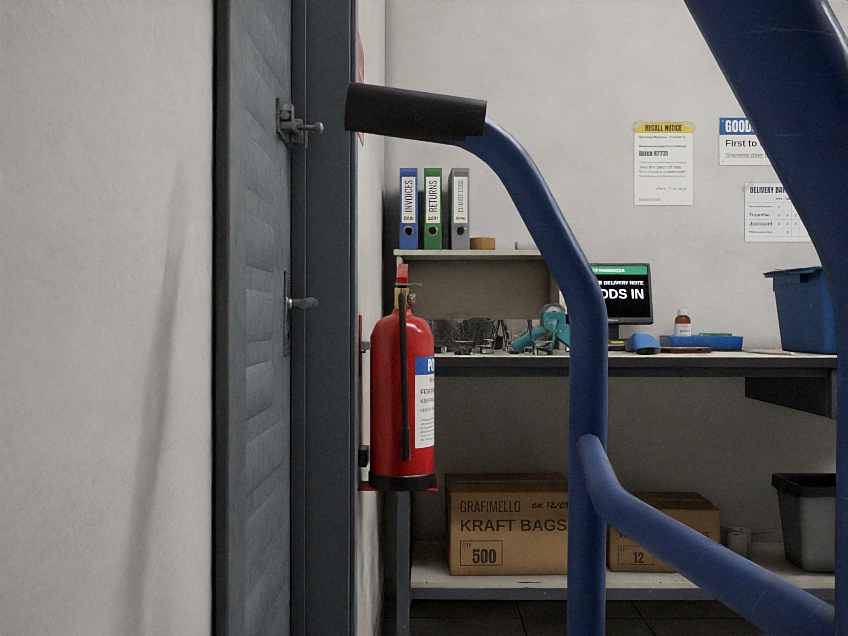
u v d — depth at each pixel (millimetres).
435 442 2935
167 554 487
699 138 2935
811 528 2530
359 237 1859
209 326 580
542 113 2938
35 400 322
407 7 2943
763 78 175
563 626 2665
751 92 179
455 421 2935
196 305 547
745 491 2928
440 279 2920
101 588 388
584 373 520
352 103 518
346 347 1608
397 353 1785
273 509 1398
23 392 313
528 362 2233
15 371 307
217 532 587
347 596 1605
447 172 2939
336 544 1606
